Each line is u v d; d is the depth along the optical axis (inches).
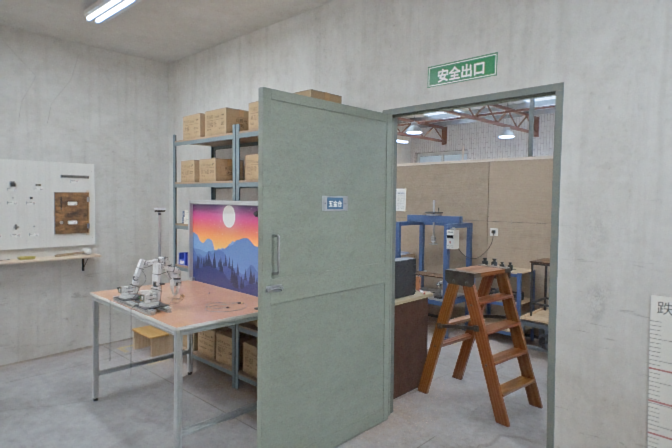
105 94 193.95
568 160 98.42
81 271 189.96
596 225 95.19
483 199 222.30
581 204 96.94
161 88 210.42
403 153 540.54
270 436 102.35
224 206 148.91
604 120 93.85
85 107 188.84
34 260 171.50
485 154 488.18
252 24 162.54
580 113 96.72
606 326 94.51
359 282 121.01
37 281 179.42
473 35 112.08
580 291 97.50
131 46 188.94
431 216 221.48
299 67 153.38
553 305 101.04
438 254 239.46
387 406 131.37
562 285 99.81
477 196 224.31
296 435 107.75
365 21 134.23
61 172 182.20
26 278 176.92
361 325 122.57
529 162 207.47
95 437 122.08
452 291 141.17
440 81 118.14
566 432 100.23
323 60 145.90
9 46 170.96
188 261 163.60
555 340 101.00
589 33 95.40
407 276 151.11
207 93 190.79
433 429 127.08
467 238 220.70
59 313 185.08
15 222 172.47
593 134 95.20
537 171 205.25
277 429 103.67
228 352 156.87
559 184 99.59
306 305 108.40
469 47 112.82
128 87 200.31
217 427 127.01
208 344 165.74
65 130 184.12
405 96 125.52
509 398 147.61
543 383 160.17
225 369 155.90
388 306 130.09
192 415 133.85
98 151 192.75
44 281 181.03
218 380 159.01
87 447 117.37
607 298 94.24
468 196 227.46
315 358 111.11
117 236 199.23
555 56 99.77
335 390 116.43
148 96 206.42
